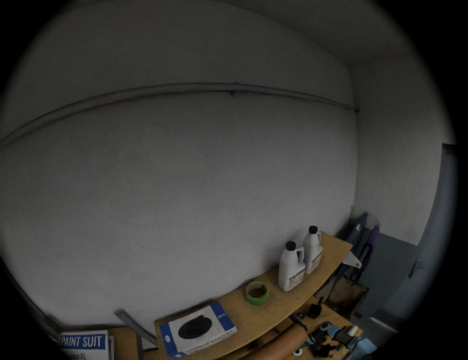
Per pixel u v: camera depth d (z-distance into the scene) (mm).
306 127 538
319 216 704
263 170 465
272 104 443
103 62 221
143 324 356
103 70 227
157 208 340
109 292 298
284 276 435
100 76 228
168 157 334
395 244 634
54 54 143
